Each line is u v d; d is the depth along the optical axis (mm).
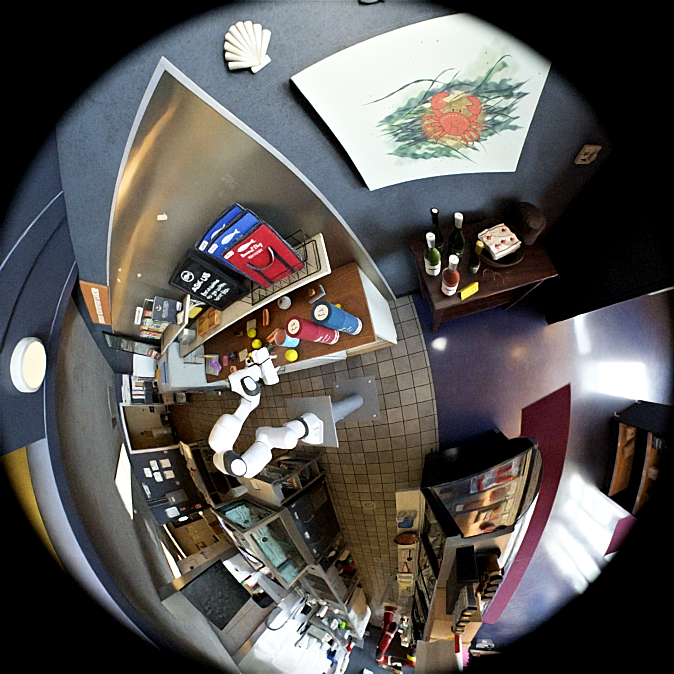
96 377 718
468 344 1455
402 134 248
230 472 514
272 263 728
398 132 243
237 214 516
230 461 539
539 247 434
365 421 1848
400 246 967
